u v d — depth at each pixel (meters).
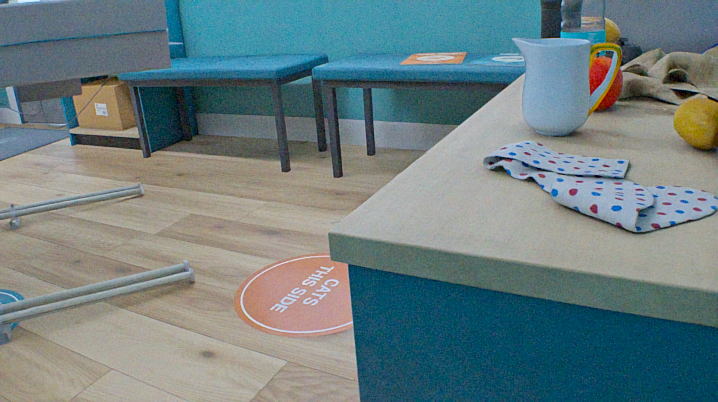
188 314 1.310
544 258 0.305
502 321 0.330
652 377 0.296
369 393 0.407
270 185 2.141
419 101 2.361
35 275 1.551
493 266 0.313
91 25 1.109
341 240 0.358
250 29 2.626
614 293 0.284
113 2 1.117
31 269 1.590
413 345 0.369
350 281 0.374
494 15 2.078
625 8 1.009
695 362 0.281
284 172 2.278
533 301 0.315
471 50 2.173
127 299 1.393
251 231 1.745
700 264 0.283
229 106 2.866
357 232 0.356
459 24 2.155
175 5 2.742
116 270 1.551
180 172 2.391
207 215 1.898
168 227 1.823
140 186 2.132
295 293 1.369
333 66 1.968
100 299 1.333
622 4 1.008
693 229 0.322
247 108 2.815
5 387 1.069
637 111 0.603
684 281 0.269
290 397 1.016
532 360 0.330
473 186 0.418
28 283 1.505
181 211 1.952
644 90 0.650
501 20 2.073
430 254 0.330
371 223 0.368
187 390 1.049
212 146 2.761
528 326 0.322
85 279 1.510
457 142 0.531
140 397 1.034
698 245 0.303
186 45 2.851
